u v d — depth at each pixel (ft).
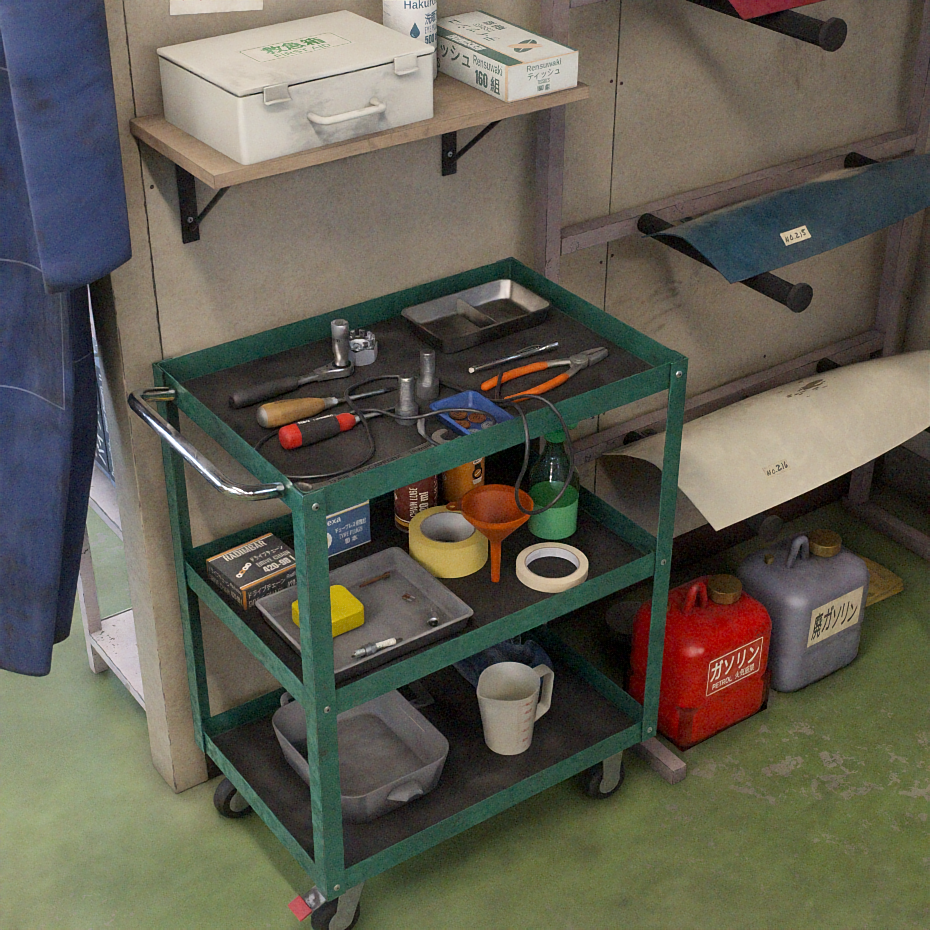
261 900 7.848
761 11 6.972
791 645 8.948
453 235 7.902
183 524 7.508
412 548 7.628
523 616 7.216
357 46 6.484
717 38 8.363
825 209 7.939
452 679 8.591
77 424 7.313
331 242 7.488
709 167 8.754
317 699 6.651
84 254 6.020
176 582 7.830
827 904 7.835
